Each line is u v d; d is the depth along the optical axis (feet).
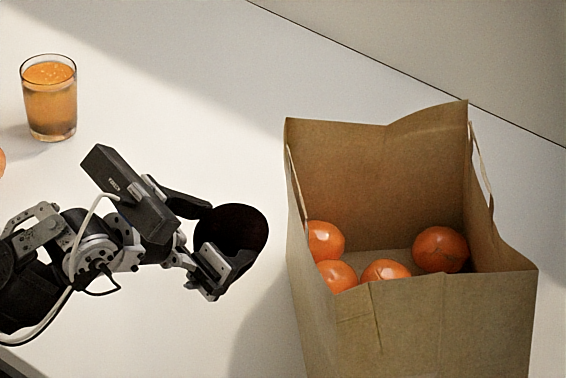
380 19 7.908
